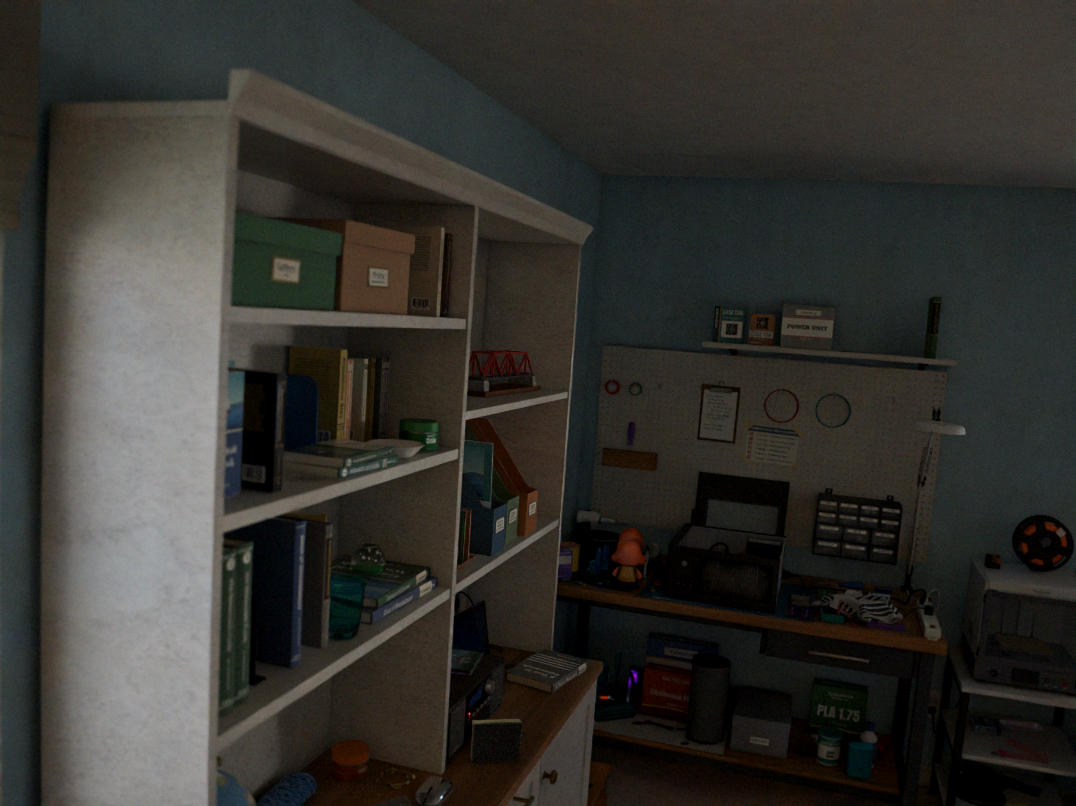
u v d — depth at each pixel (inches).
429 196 69.08
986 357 139.38
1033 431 138.07
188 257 44.48
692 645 149.63
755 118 106.57
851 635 121.80
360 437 71.35
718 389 150.77
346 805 71.78
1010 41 72.68
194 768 46.62
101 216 45.93
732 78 90.35
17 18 42.62
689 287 152.47
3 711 48.13
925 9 67.34
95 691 48.27
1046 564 129.92
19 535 48.24
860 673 148.39
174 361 45.16
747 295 149.69
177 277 44.76
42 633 49.13
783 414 148.37
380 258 62.65
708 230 150.86
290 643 56.80
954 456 141.78
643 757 150.28
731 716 148.59
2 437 46.66
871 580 146.87
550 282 104.47
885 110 98.10
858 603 126.93
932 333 134.72
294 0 67.18
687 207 151.63
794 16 71.24
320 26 70.79
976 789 130.09
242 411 51.05
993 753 125.90
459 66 93.06
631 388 153.90
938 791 144.38
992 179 132.62
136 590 46.91
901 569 145.35
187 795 46.89
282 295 51.64
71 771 49.24
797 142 118.04
